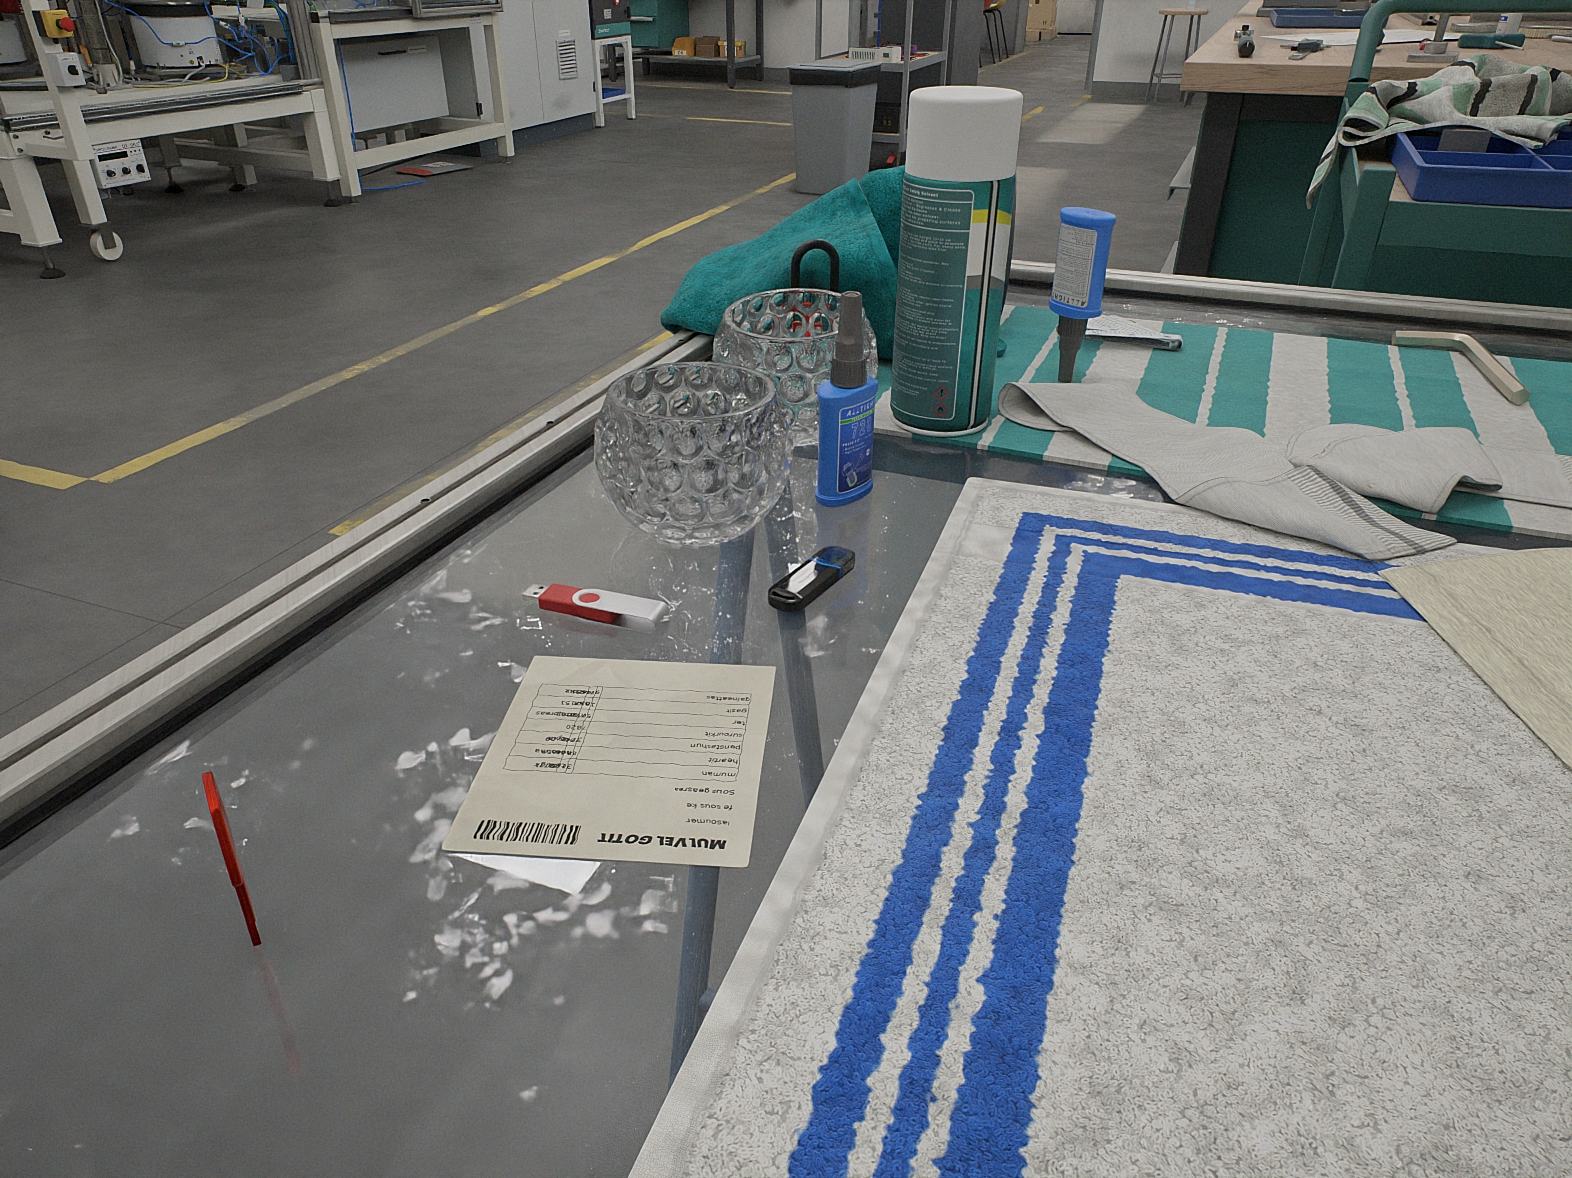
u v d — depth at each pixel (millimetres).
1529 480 610
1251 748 411
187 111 4231
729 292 800
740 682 452
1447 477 575
